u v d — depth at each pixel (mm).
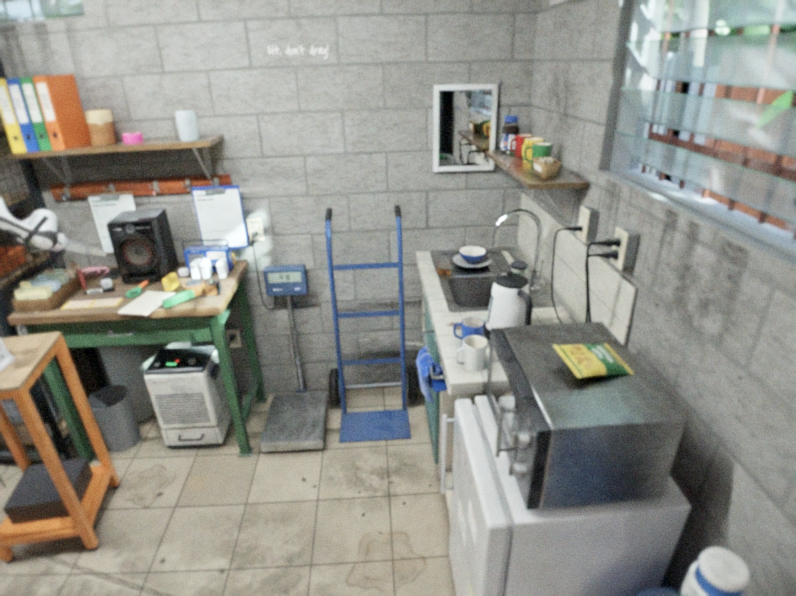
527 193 2431
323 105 2247
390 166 2391
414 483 2284
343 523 2090
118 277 2372
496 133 2352
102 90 2152
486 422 1417
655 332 1347
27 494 1925
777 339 913
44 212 1962
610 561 1192
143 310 2035
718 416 1094
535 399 1101
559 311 1938
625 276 1499
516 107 2303
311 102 2237
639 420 1021
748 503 1001
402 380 2657
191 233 2477
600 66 1577
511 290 1655
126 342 2142
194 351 2449
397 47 2158
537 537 1129
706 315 1125
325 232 2522
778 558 916
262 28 2088
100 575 1866
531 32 2160
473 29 2142
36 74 2100
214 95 2196
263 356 2827
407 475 2330
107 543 2001
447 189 2461
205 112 2226
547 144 1942
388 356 2880
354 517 2117
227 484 2298
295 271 2501
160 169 2325
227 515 2135
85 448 2402
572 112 1826
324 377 2919
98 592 1801
